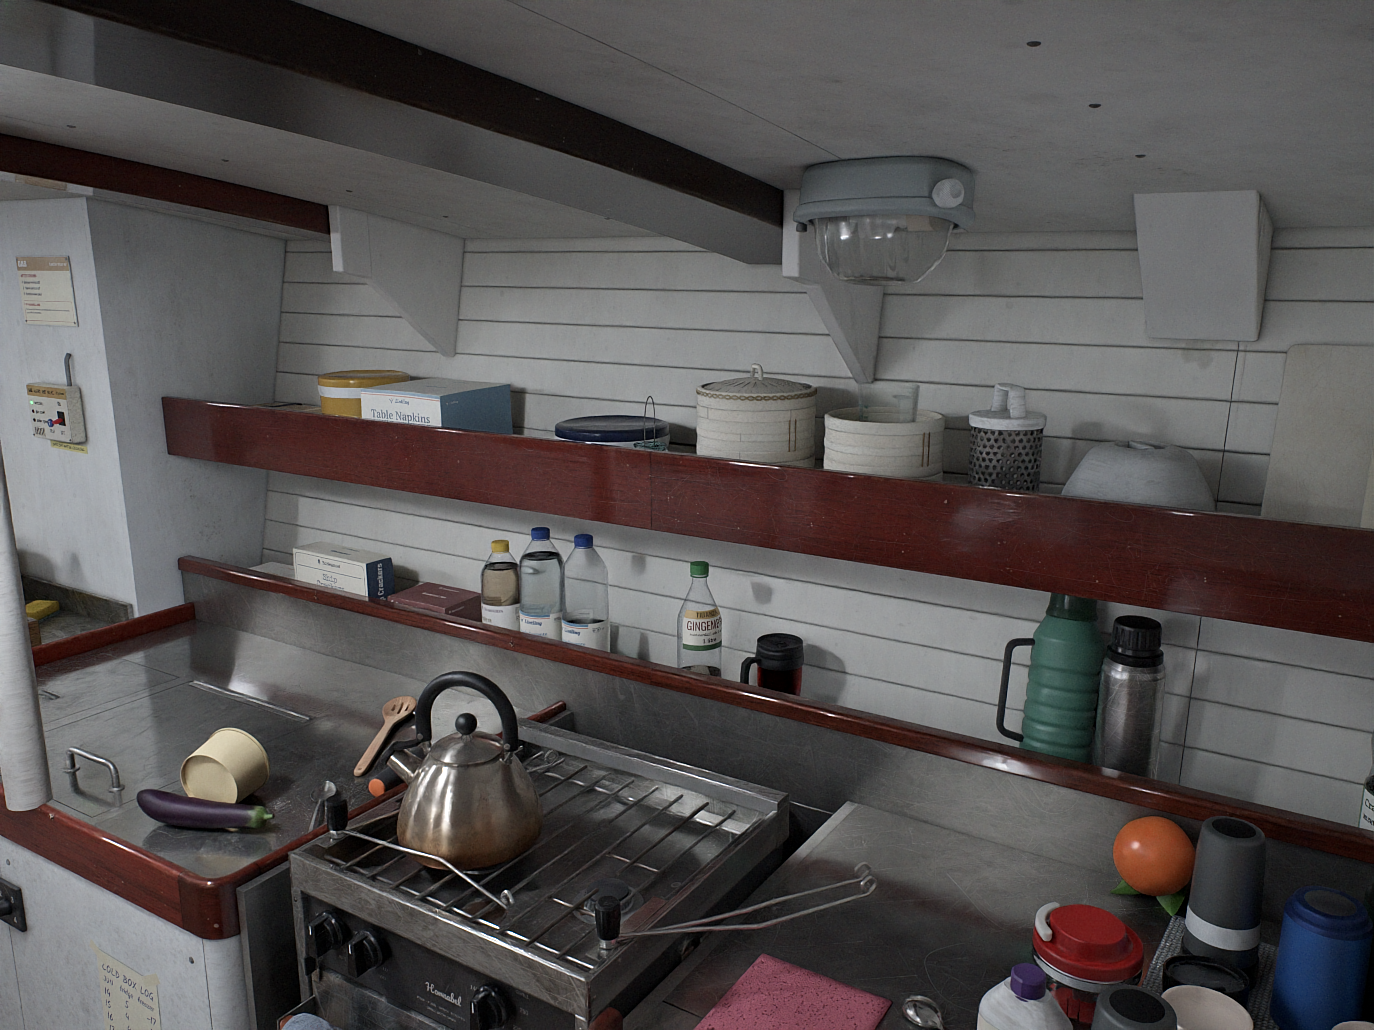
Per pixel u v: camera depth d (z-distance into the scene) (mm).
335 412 2339
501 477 2016
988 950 1379
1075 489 1548
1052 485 1778
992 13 846
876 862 1576
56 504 2650
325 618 2372
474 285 2434
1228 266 1520
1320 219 1536
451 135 1165
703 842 1587
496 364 2399
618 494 1879
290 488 2755
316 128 1173
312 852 1503
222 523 2707
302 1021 1440
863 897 1352
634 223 1722
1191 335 1651
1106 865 1545
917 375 1896
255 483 2771
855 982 1318
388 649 2281
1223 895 1277
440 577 2488
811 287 1725
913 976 1329
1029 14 843
